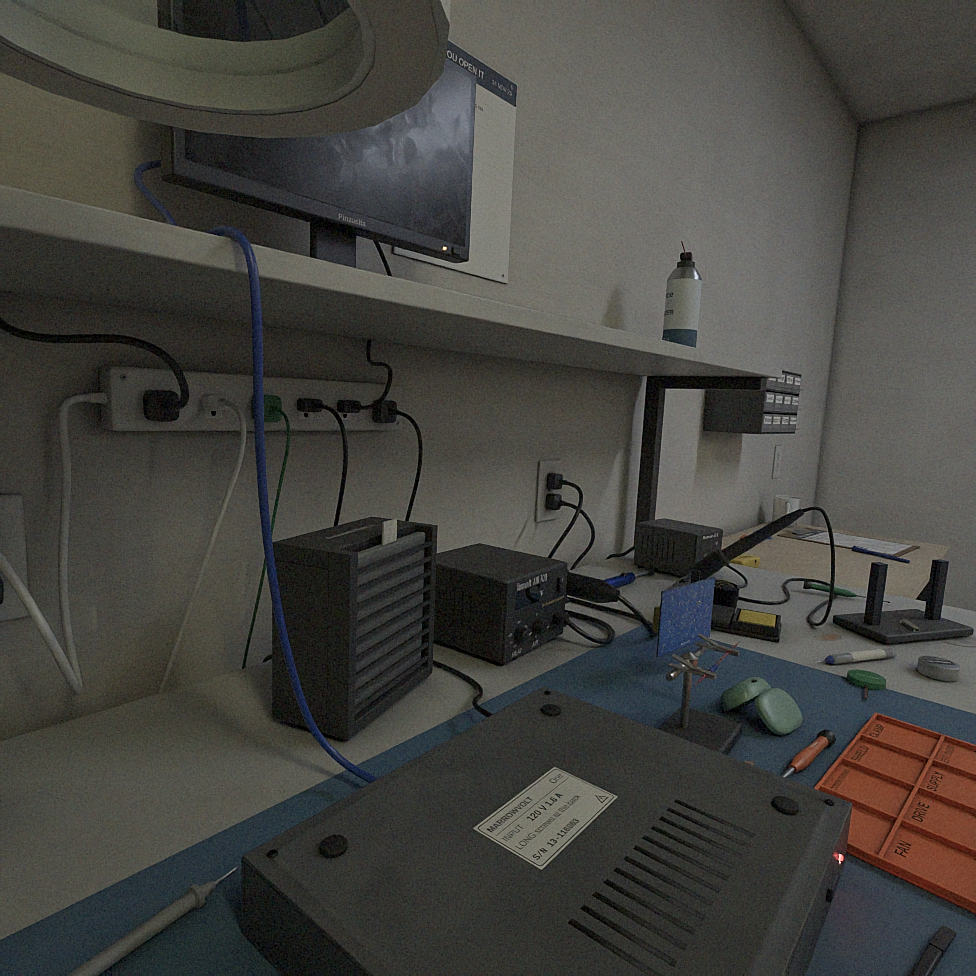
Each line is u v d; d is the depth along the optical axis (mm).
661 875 348
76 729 564
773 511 2082
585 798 414
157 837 432
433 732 582
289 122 270
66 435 566
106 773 501
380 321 608
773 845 377
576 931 308
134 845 424
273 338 729
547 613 798
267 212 705
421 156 665
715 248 1605
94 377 597
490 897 327
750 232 1766
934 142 2304
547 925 311
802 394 2334
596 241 1199
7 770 499
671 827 389
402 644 632
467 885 335
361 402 790
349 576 534
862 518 2544
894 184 2393
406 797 407
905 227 2380
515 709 531
